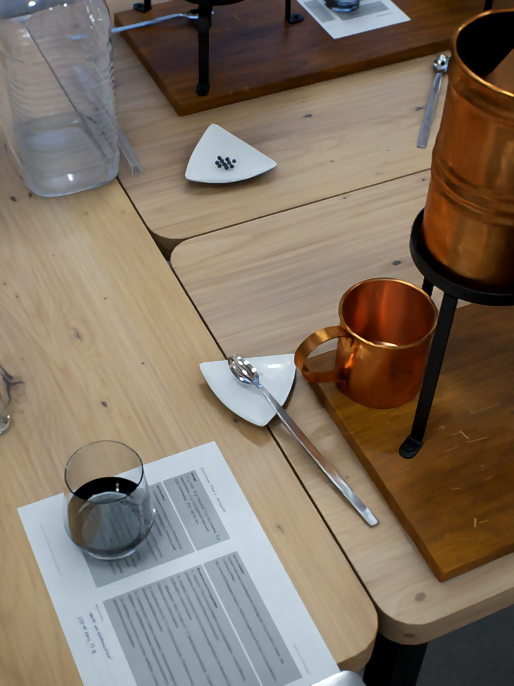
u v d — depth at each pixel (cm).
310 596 103.6
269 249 135.7
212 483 111.9
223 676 97.9
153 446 114.8
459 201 93.3
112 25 168.6
